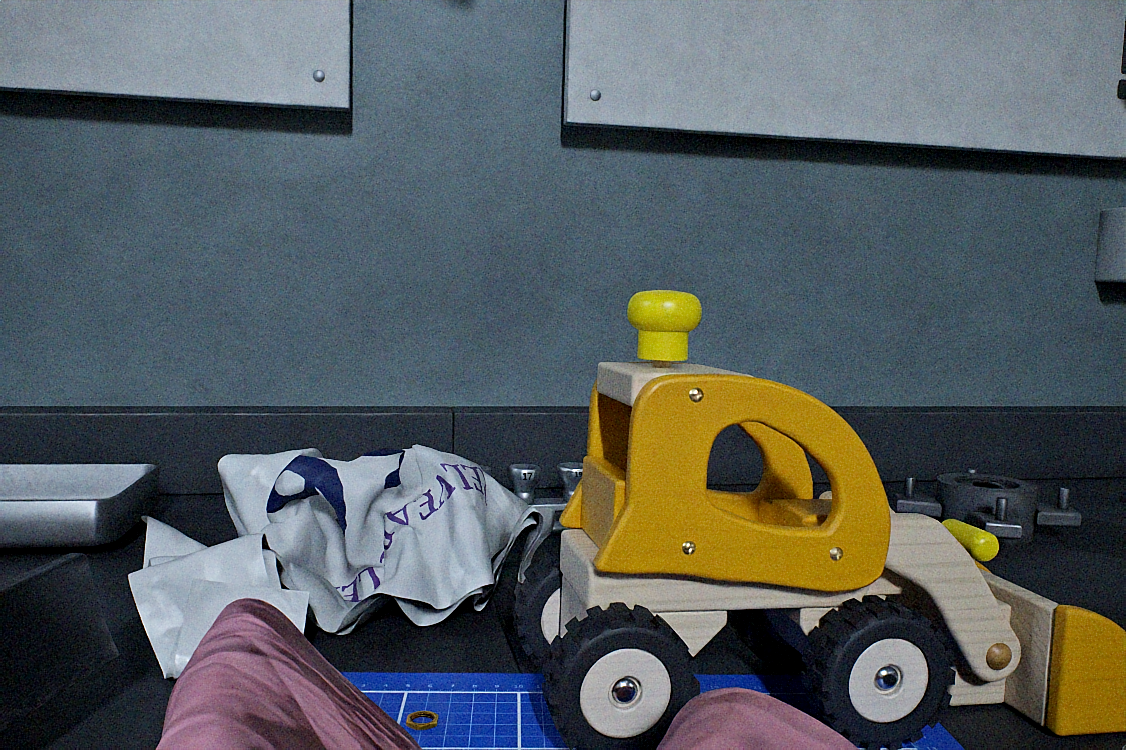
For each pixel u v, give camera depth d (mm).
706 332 893
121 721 383
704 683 429
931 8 864
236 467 572
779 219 895
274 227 803
